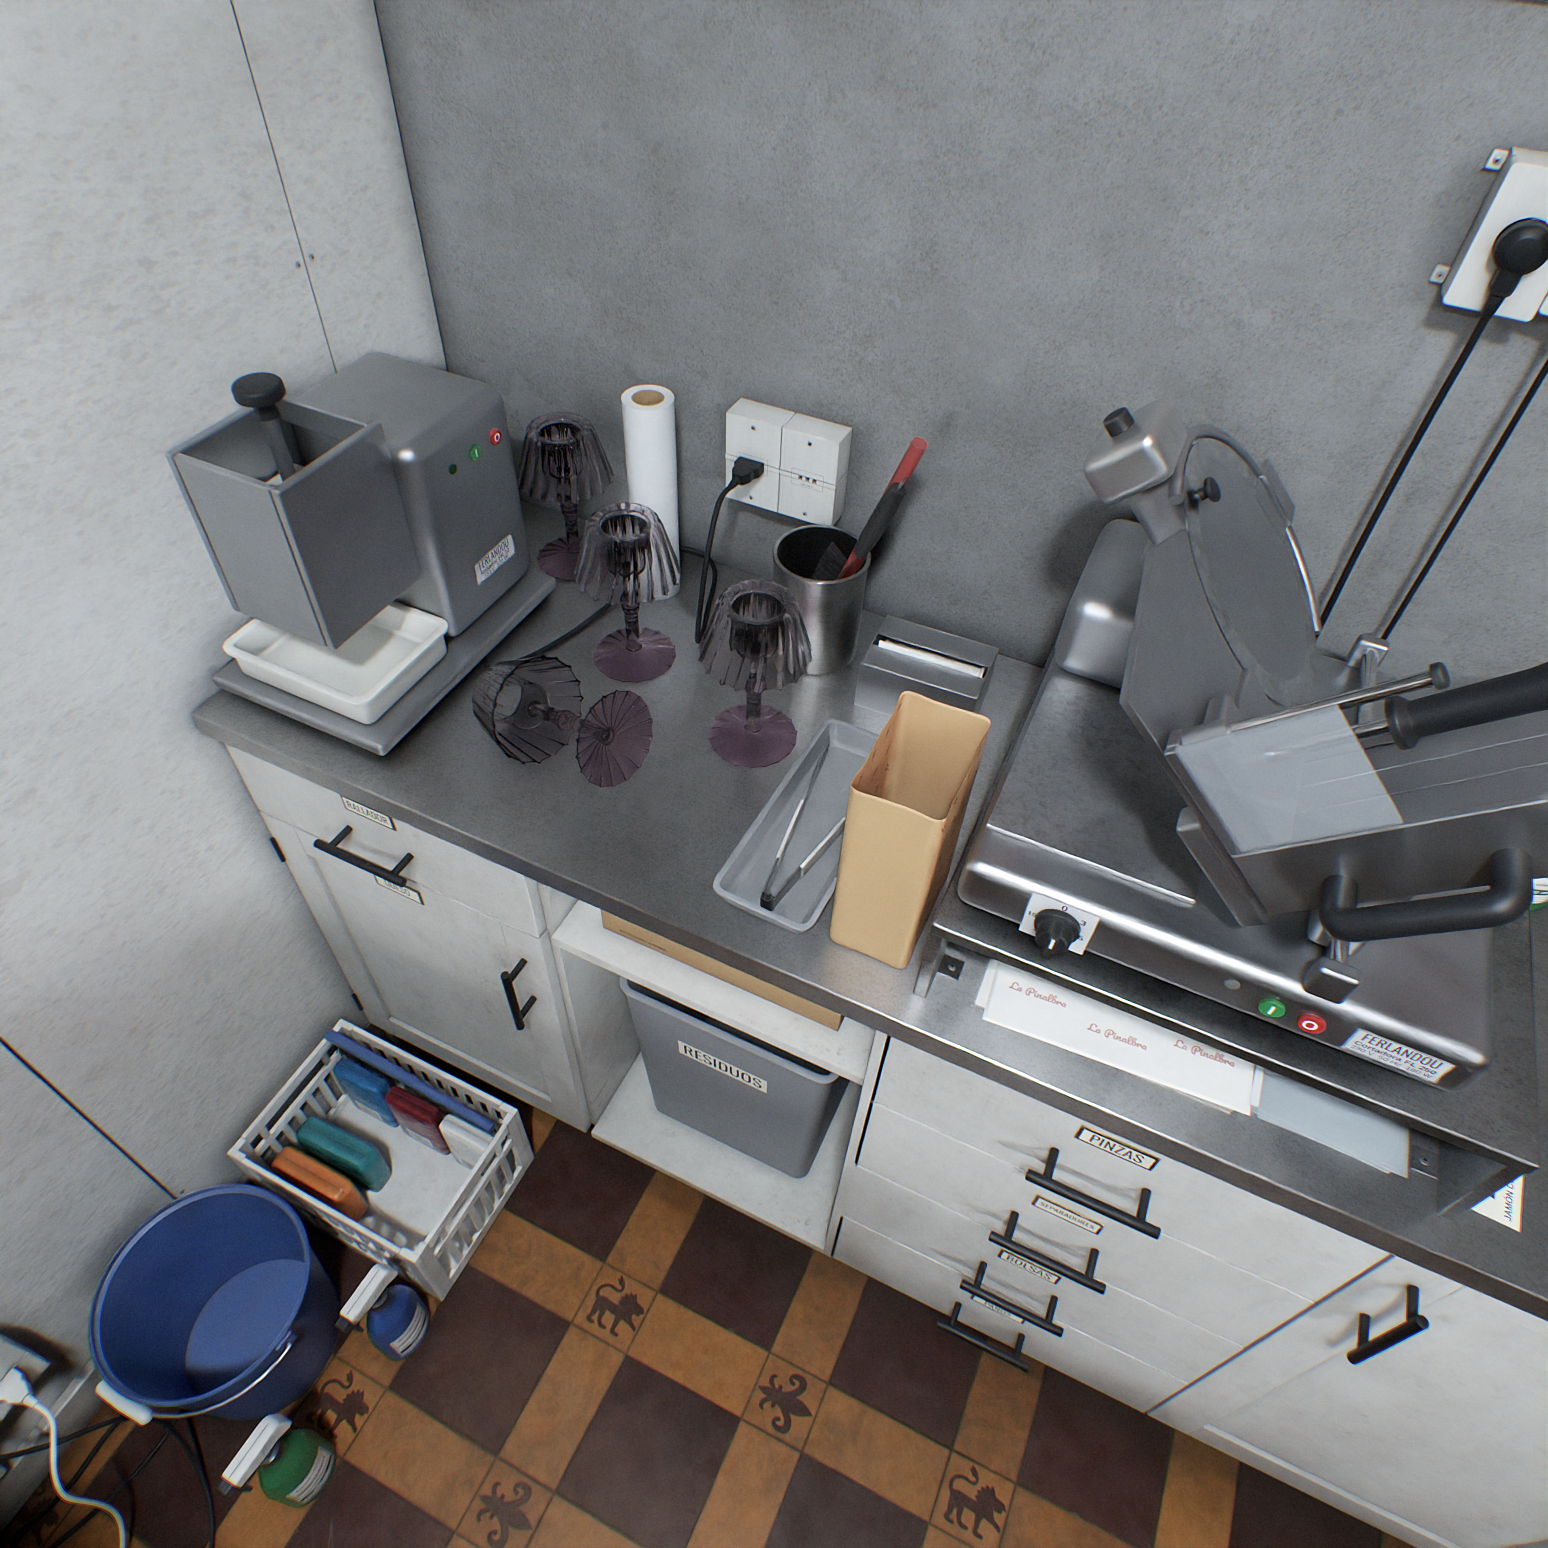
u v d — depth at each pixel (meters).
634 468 1.256
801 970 1.018
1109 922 0.828
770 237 1.111
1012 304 1.048
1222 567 0.848
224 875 1.378
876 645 1.248
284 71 1.053
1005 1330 1.475
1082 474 1.138
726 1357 1.579
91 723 1.112
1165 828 0.882
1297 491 1.048
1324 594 1.108
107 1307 1.381
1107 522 1.164
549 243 1.236
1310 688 0.925
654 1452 1.492
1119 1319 1.276
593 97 1.092
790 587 1.221
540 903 1.233
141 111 0.935
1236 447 0.939
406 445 1.092
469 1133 1.645
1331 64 0.811
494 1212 1.691
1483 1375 1.007
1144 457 0.803
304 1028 1.665
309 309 1.186
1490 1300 0.902
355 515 1.071
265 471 1.115
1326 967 0.759
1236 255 0.931
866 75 0.964
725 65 1.012
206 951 1.396
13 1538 1.346
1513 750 0.698
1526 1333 0.926
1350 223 0.877
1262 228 0.908
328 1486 1.447
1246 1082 0.941
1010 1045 0.971
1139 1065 0.949
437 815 1.133
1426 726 0.674
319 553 1.043
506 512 1.274
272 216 1.099
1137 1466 1.501
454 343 1.407
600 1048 1.589
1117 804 0.898
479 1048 1.678
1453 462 0.966
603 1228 1.702
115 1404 1.303
